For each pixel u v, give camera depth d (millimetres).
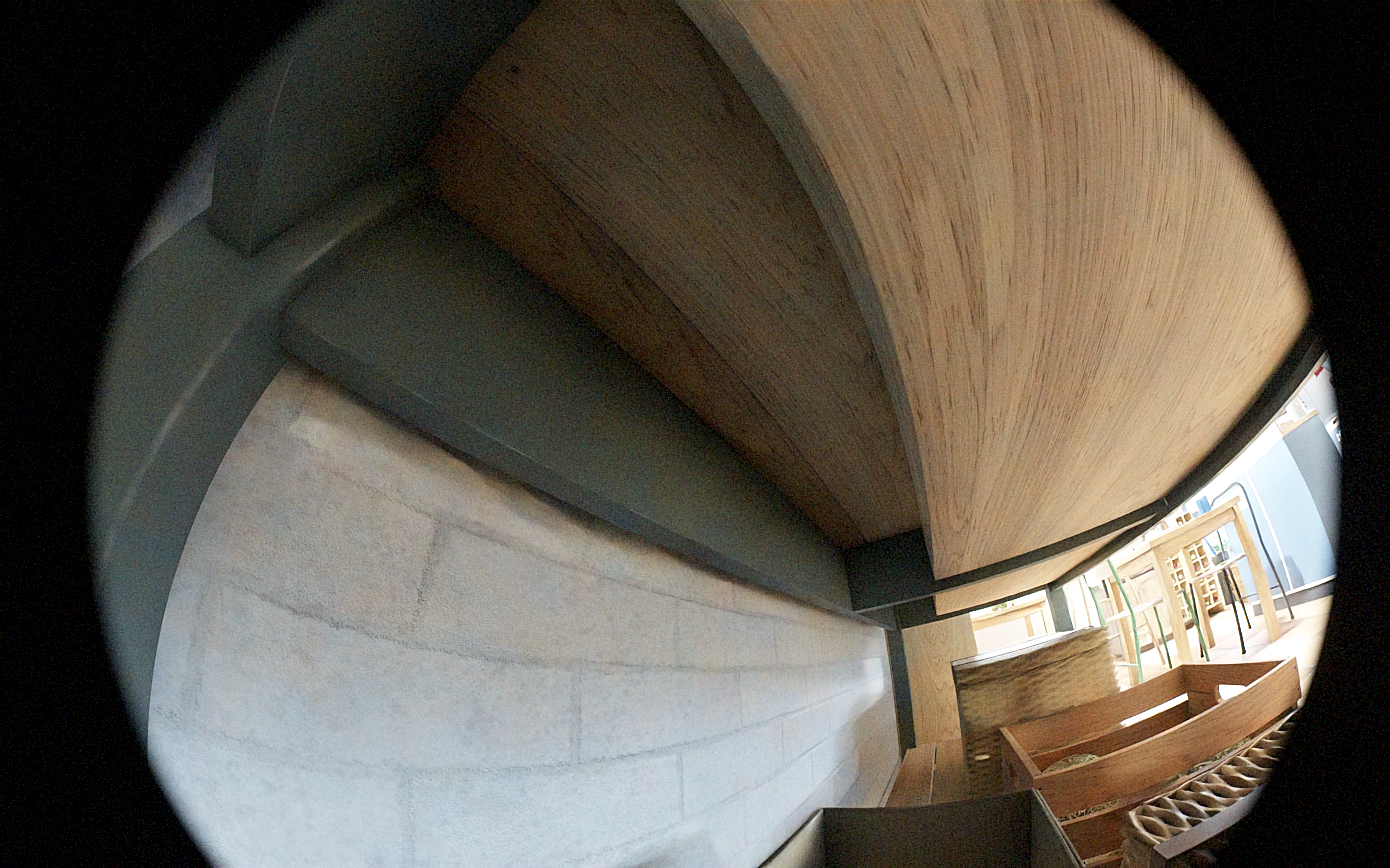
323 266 76
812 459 402
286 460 100
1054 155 50
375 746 97
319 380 120
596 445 204
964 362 135
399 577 143
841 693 672
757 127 126
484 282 157
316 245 66
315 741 74
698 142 133
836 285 213
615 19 71
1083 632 493
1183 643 595
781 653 489
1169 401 134
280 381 99
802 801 398
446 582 166
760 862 277
